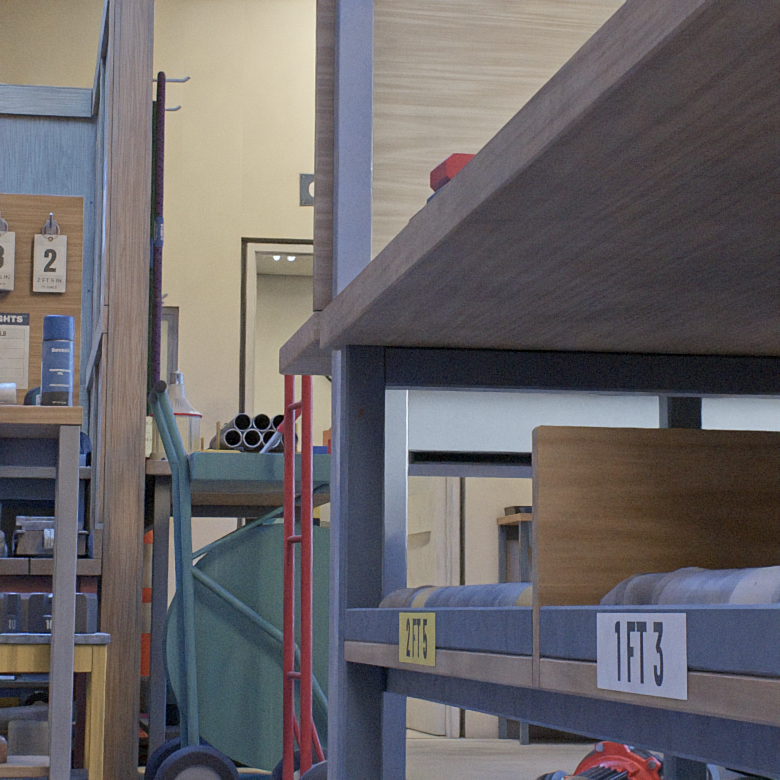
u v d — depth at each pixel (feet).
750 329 6.561
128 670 17.571
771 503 4.379
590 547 4.310
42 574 16.405
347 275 7.986
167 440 17.294
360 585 6.909
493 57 8.323
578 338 6.803
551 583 4.288
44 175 22.941
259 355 40.469
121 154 18.109
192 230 29.199
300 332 8.490
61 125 23.038
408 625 5.716
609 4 8.423
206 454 16.301
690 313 6.226
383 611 6.129
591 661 3.889
